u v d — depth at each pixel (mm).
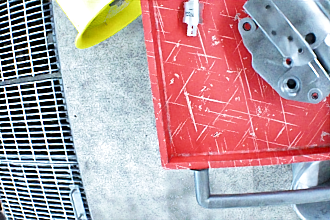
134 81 1293
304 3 368
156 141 1335
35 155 1506
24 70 2053
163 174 1365
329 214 1029
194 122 504
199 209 1369
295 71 393
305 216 1024
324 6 358
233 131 494
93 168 1438
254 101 475
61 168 1500
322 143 465
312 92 393
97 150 1409
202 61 479
